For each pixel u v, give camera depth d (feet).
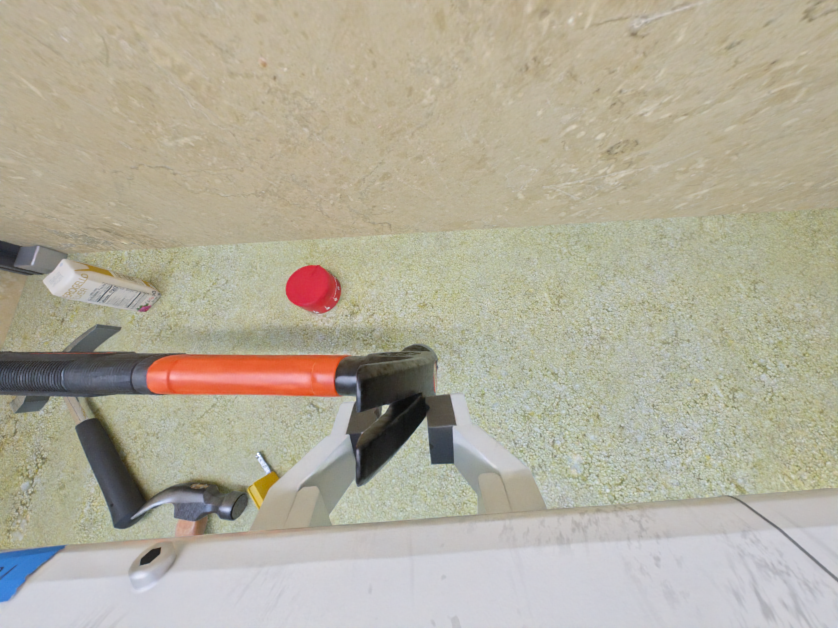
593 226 1.147
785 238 1.029
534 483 0.208
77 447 1.269
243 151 0.797
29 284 1.546
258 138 0.751
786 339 0.956
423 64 0.563
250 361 0.453
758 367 0.950
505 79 0.590
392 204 1.045
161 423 1.234
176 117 0.691
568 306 1.089
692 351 0.990
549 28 0.501
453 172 0.870
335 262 1.289
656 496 0.911
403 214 1.112
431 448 0.288
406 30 0.507
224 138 0.753
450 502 0.995
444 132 0.724
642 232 1.111
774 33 0.503
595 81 0.591
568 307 1.088
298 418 1.147
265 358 0.458
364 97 0.633
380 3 0.470
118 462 1.172
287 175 0.895
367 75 0.585
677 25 0.494
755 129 0.702
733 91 0.608
